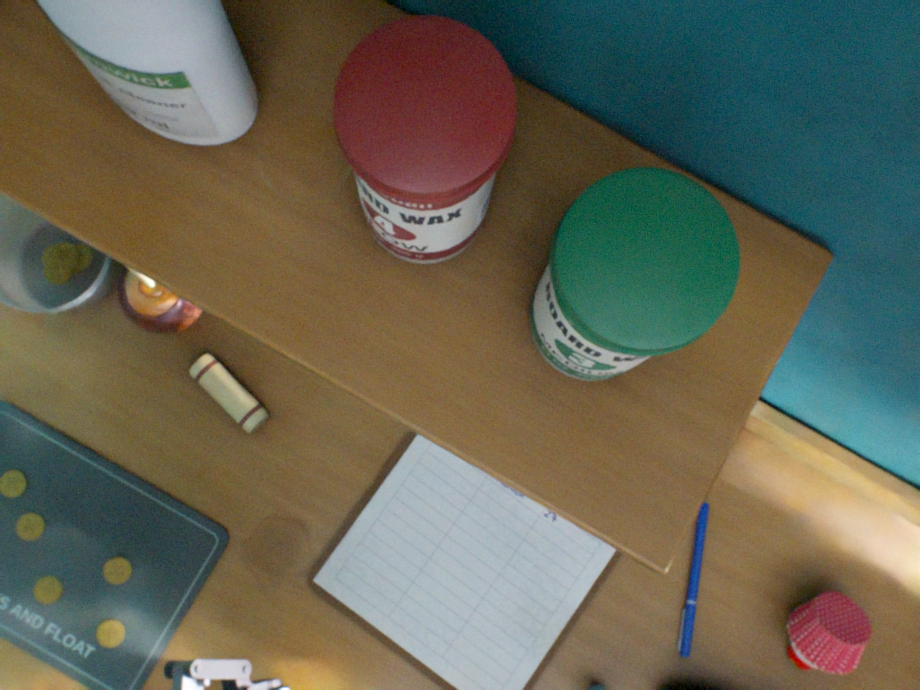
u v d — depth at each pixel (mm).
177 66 507
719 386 609
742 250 620
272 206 615
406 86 460
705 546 1075
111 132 618
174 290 608
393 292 611
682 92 555
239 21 629
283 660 1048
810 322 770
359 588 1055
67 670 1038
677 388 608
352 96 459
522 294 613
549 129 626
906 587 1076
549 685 1053
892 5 407
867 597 1074
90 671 1038
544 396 605
